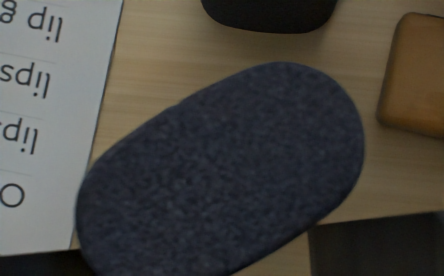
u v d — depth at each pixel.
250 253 0.098
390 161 0.223
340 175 0.098
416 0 0.226
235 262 0.098
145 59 0.228
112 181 0.099
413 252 0.090
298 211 0.098
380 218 0.101
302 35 0.227
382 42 0.226
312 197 0.098
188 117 0.099
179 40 0.228
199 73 0.227
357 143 0.098
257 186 0.098
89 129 0.226
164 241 0.098
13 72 0.228
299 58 0.226
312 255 0.148
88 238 0.099
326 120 0.099
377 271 0.105
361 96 0.225
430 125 0.207
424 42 0.208
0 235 0.225
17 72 0.228
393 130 0.224
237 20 0.216
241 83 0.099
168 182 0.099
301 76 0.099
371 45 0.226
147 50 0.228
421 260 0.088
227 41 0.227
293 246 0.223
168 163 0.099
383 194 0.222
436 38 0.208
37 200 0.225
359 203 0.223
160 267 0.098
